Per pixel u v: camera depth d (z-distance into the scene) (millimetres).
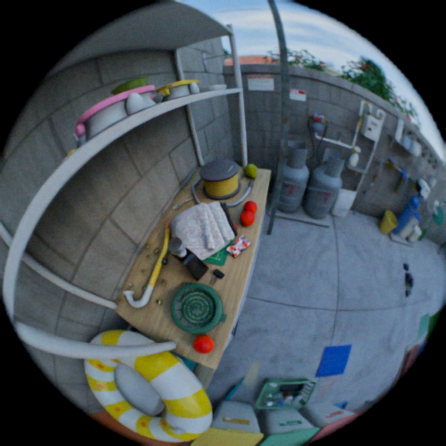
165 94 231
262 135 1247
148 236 599
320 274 1099
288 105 513
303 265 1183
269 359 750
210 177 597
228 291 426
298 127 1043
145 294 415
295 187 1207
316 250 1246
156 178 576
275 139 1233
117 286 445
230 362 776
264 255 1305
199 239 475
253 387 604
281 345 807
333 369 522
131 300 401
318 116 809
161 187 621
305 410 271
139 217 530
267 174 761
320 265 1149
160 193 624
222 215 546
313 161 1252
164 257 509
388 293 733
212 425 195
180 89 242
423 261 604
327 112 796
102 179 335
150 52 222
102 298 350
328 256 1183
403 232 914
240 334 916
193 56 432
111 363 211
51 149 134
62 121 126
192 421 99
